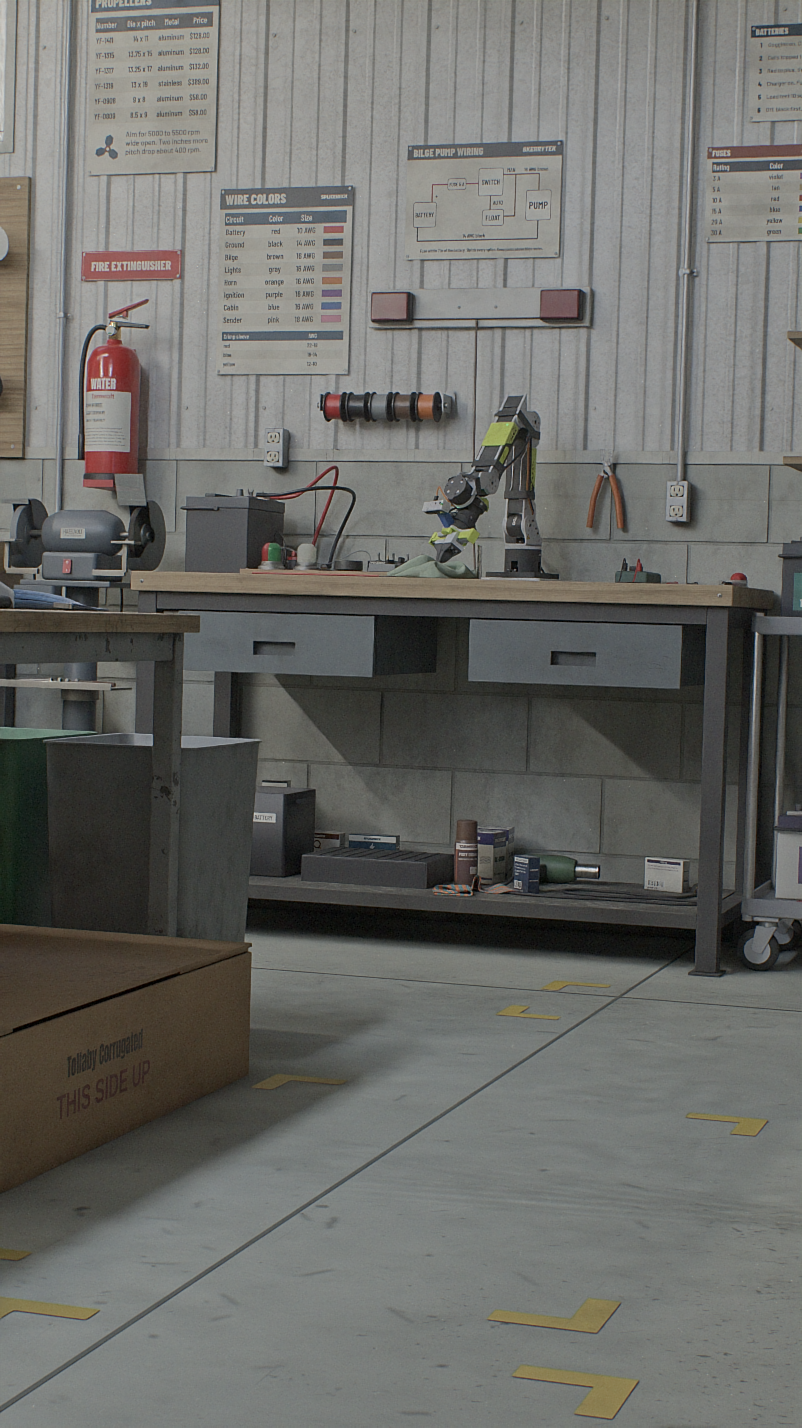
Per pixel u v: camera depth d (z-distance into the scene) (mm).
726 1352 2612
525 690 6147
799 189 5887
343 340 6272
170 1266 2890
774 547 5936
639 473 6037
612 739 6079
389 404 6158
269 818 5921
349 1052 4337
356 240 6263
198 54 6377
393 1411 2387
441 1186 3337
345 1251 2981
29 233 6545
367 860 5806
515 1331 2667
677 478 5987
